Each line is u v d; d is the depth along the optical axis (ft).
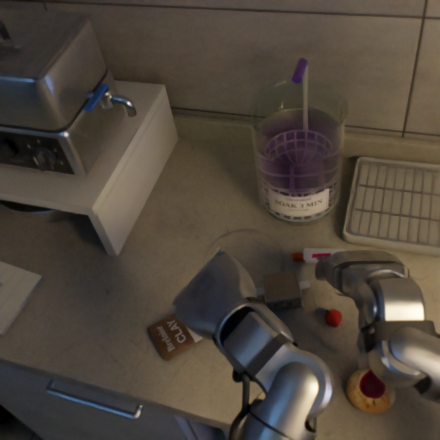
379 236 2.610
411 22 2.332
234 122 3.071
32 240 2.929
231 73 2.861
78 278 2.719
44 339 2.519
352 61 2.573
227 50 2.754
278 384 1.432
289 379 1.421
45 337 2.525
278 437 1.389
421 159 2.819
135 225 2.894
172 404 2.233
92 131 2.506
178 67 2.945
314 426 1.433
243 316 1.663
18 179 2.649
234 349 1.497
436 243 2.539
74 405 3.150
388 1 2.293
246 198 2.906
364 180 2.854
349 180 2.886
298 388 1.407
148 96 2.935
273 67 2.745
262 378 1.466
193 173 3.086
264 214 2.817
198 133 3.205
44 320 2.586
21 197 2.575
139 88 2.994
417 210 2.679
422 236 2.576
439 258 2.500
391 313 1.645
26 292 2.672
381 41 2.446
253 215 2.823
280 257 2.629
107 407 2.525
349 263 1.952
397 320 1.635
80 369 2.394
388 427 2.056
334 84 2.707
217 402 2.211
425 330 1.620
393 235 2.603
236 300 1.654
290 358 1.463
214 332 1.619
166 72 3.000
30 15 2.421
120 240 2.772
